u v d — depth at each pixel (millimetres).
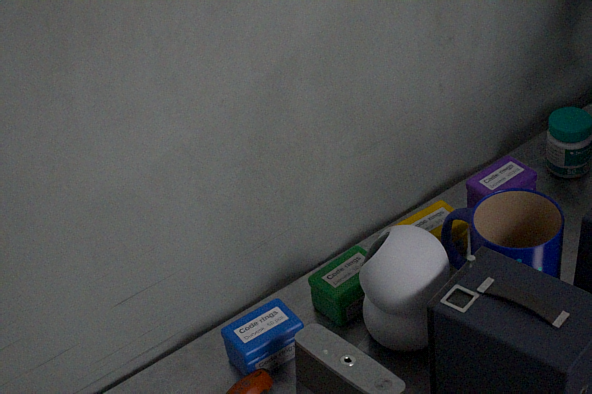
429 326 824
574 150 1050
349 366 830
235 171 929
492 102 1105
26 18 731
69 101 788
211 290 986
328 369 834
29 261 839
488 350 790
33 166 797
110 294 911
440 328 815
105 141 827
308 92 935
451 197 1076
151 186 879
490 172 1037
